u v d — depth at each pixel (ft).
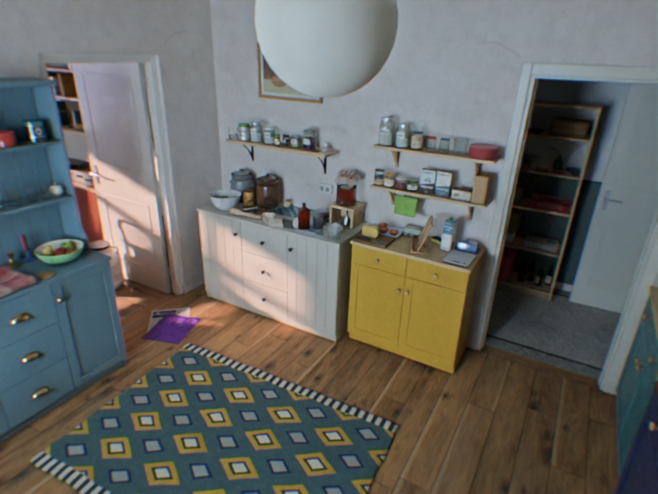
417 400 10.227
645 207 12.776
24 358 8.729
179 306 13.507
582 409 10.178
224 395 10.138
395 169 11.457
